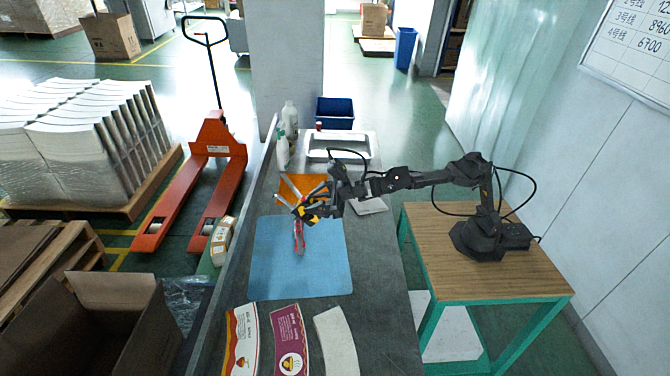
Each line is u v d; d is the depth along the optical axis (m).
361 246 1.221
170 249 2.178
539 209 2.144
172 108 3.921
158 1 6.139
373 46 6.151
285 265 1.134
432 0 4.625
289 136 1.816
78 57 5.337
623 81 1.549
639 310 1.442
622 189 1.545
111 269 2.032
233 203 2.574
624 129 1.545
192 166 2.817
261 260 1.147
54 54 5.416
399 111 4.092
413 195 2.739
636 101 1.489
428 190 2.802
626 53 1.538
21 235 1.719
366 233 1.276
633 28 1.507
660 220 1.364
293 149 1.705
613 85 1.595
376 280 1.101
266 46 2.739
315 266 1.135
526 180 2.295
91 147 2.032
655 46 1.401
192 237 2.160
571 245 1.854
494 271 1.108
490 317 1.864
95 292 1.299
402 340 0.938
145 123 2.585
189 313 1.616
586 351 1.721
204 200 2.590
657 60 1.391
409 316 0.999
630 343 1.479
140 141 2.480
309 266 1.134
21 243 1.675
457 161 0.958
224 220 2.054
